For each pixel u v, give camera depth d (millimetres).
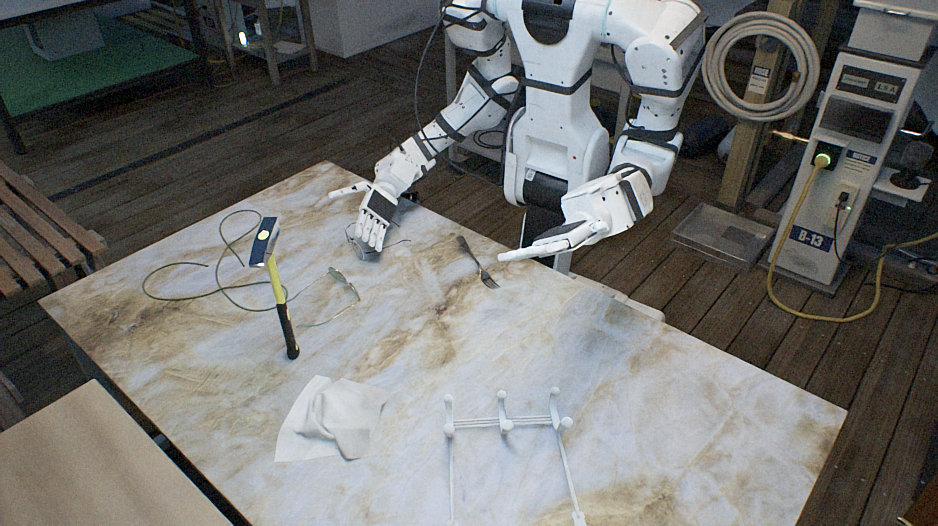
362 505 1031
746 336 2446
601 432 1140
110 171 3492
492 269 1512
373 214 1523
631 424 1154
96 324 1372
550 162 1495
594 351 1298
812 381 2264
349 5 4658
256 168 3501
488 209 3159
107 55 4254
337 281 1481
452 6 1353
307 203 1747
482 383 1233
